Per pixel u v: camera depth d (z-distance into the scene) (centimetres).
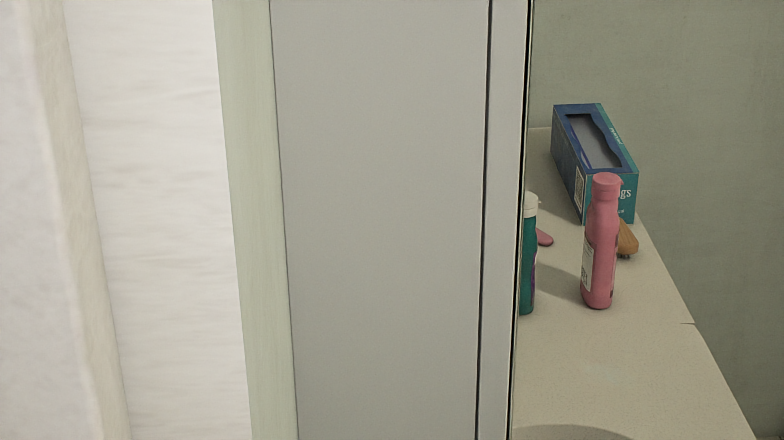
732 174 235.2
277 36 55.1
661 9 216.4
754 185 236.9
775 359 260.0
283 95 56.7
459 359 65.5
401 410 67.0
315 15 54.7
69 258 26.6
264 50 48.9
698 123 228.9
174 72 28.2
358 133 58.0
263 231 43.3
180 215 30.2
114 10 27.4
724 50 221.4
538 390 150.8
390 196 59.9
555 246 183.9
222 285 31.4
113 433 30.6
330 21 54.9
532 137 220.8
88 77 28.2
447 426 67.9
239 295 31.7
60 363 27.9
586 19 216.4
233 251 30.9
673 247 243.2
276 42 55.3
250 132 38.6
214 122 29.0
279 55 55.6
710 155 232.7
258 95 43.6
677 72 223.0
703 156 232.7
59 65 26.2
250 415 33.8
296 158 58.4
